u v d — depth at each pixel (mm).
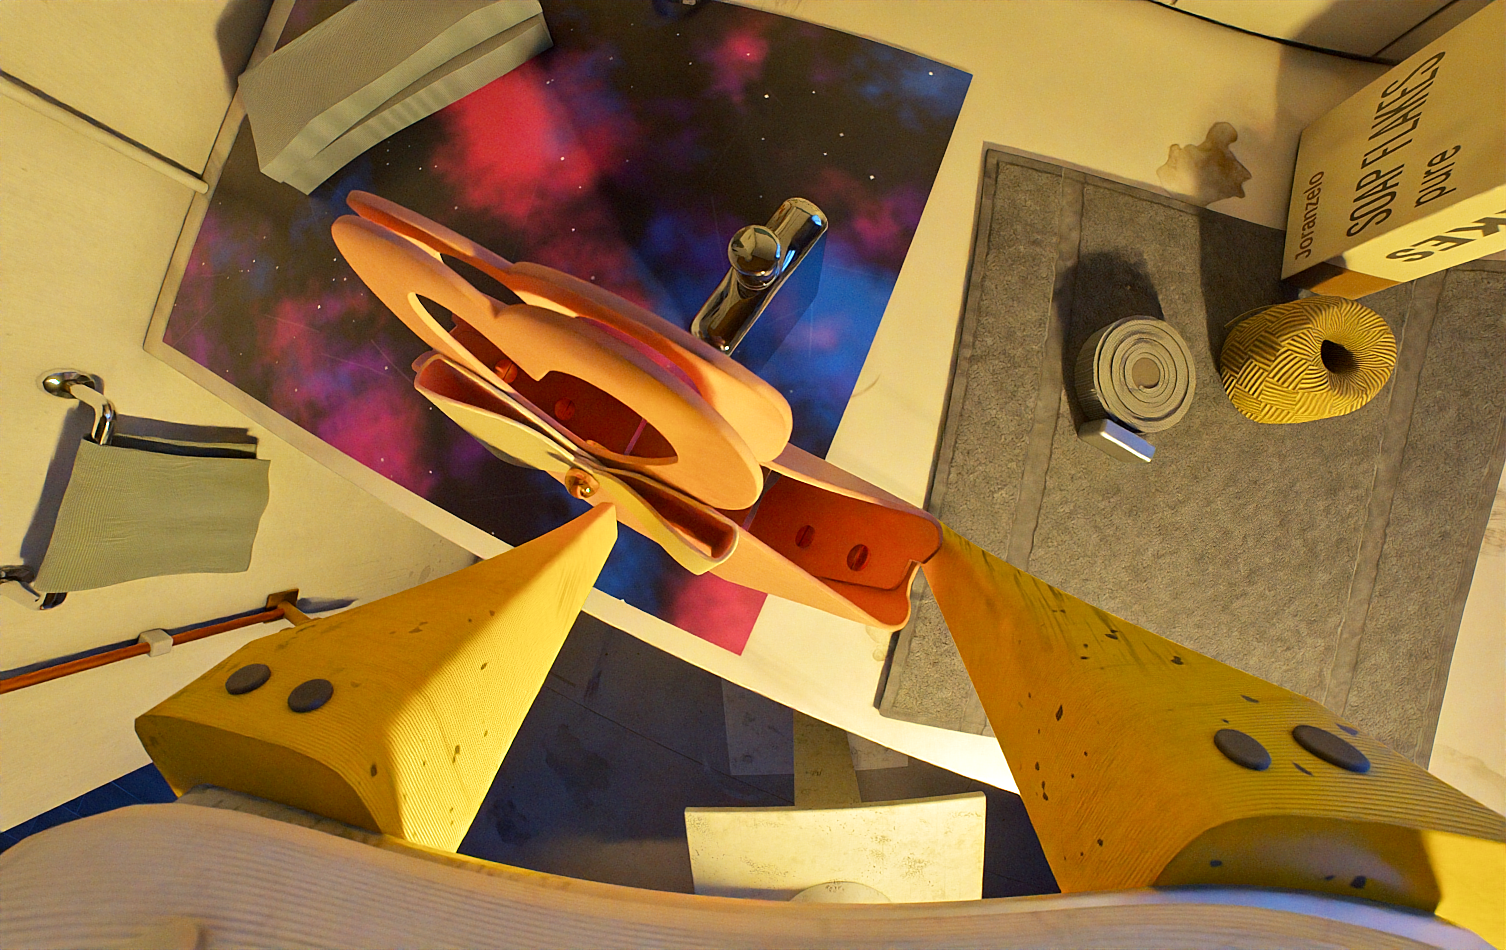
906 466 319
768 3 333
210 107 388
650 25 341
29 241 327
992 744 309
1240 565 286
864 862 483
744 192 330
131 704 502
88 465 355
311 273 374
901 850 479
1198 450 291
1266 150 288
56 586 361
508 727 63
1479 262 268
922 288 319
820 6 328
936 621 311
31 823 1529
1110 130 303
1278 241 283
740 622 327
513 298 349
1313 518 279
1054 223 305
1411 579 270
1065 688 51
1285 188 286
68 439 381
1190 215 292
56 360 358
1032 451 306
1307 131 280
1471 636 269
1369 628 273
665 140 337
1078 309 303
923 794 1151
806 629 325
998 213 309
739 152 331
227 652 617
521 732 1275
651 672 1235
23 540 378
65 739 457
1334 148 260
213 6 364
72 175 332
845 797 671
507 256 350
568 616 86
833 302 323
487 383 70
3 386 340
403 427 358
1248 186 290
